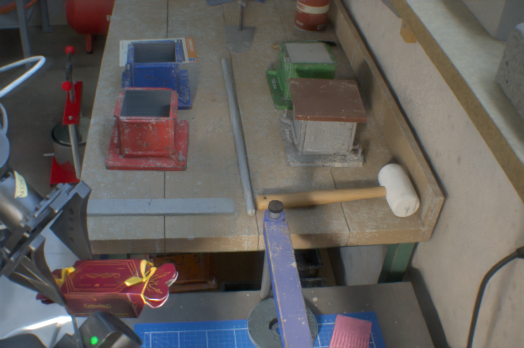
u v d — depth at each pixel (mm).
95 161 1241
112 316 658
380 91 1403
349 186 1241
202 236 1100
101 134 1314
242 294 1128
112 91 1452
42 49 3293
